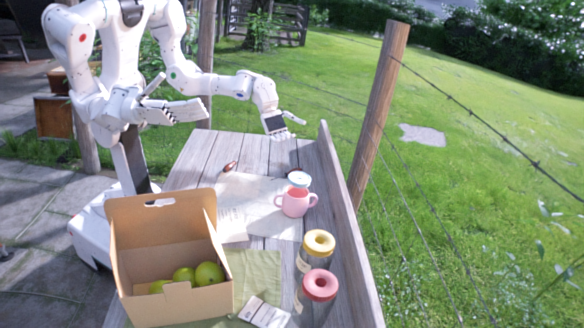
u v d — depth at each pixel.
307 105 4.099
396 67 1.284
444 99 5.713
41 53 5.891
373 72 6.719
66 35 0.645
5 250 1.382
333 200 0.981
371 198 2.431
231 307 0.603
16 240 1.456
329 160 1.100
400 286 1.682
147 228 0.556
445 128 4.211
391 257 1.894
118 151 1.105
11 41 6.825
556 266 1.481
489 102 6.542
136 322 0.517
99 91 0.879
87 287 1.334
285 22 14.422
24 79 4.067
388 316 1.490
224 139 1.308
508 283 1.702
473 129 4.503
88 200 1.925
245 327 0.596
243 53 6.545
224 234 0.829
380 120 1.423
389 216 2.279
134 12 0.852
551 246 2.075
